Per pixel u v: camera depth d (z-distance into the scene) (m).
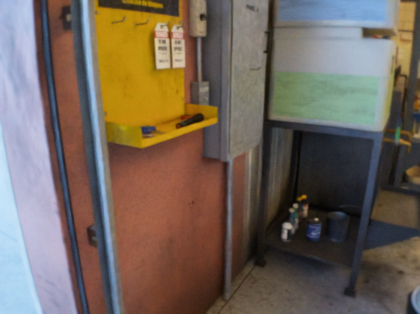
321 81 1.714
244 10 1.343
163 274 1.402
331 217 2.266
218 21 1.295
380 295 1.930
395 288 1.980
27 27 0.760
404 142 1.728
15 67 0.829
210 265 1.781
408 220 1.834
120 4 0.952
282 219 2.466
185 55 1.275
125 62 1.011
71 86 0.871
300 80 1.769
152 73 1.123
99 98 0.798
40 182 0.910
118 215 1.107
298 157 2.977
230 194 1.718
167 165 1.293
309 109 1.787
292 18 1.699
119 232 1.125
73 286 0.989
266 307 1.873
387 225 1.750
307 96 1.773
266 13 1.534
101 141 0.827
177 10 1.178
